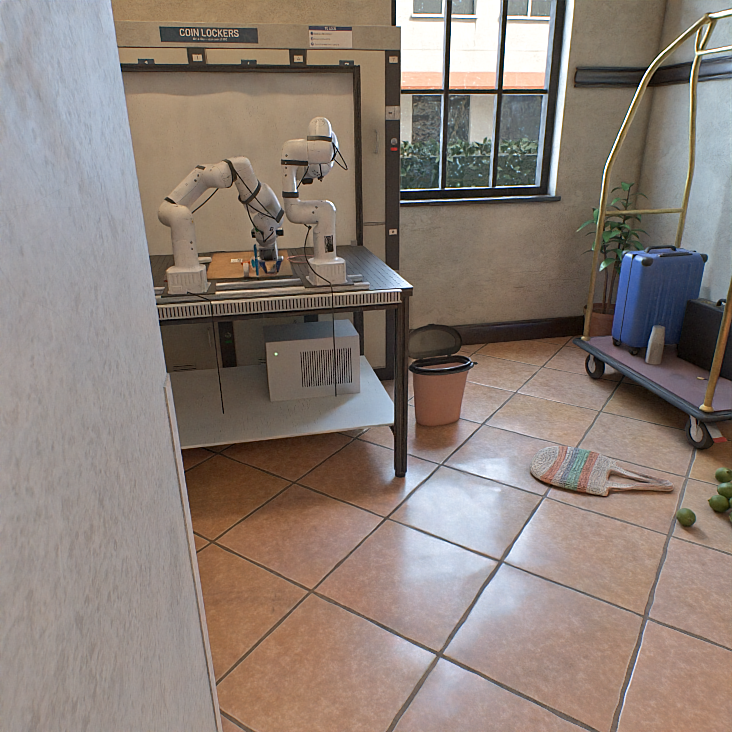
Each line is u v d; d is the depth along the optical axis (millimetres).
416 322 3859
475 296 3880
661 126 3584
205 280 2037
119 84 473
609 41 3468
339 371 2635
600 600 1807
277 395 2613
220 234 2844
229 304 2010
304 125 2744
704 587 1849
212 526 2173
